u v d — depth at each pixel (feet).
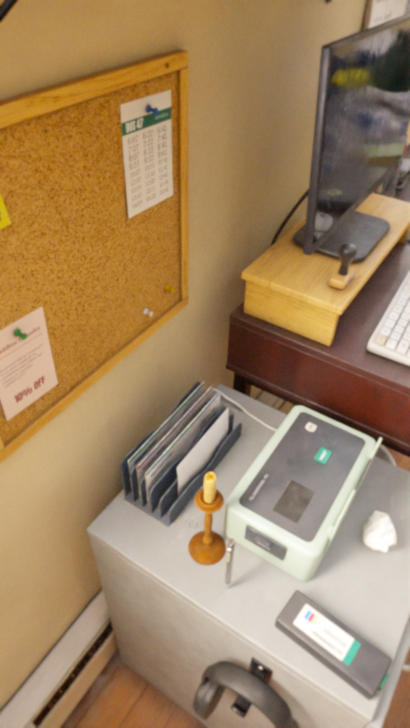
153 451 2.704
